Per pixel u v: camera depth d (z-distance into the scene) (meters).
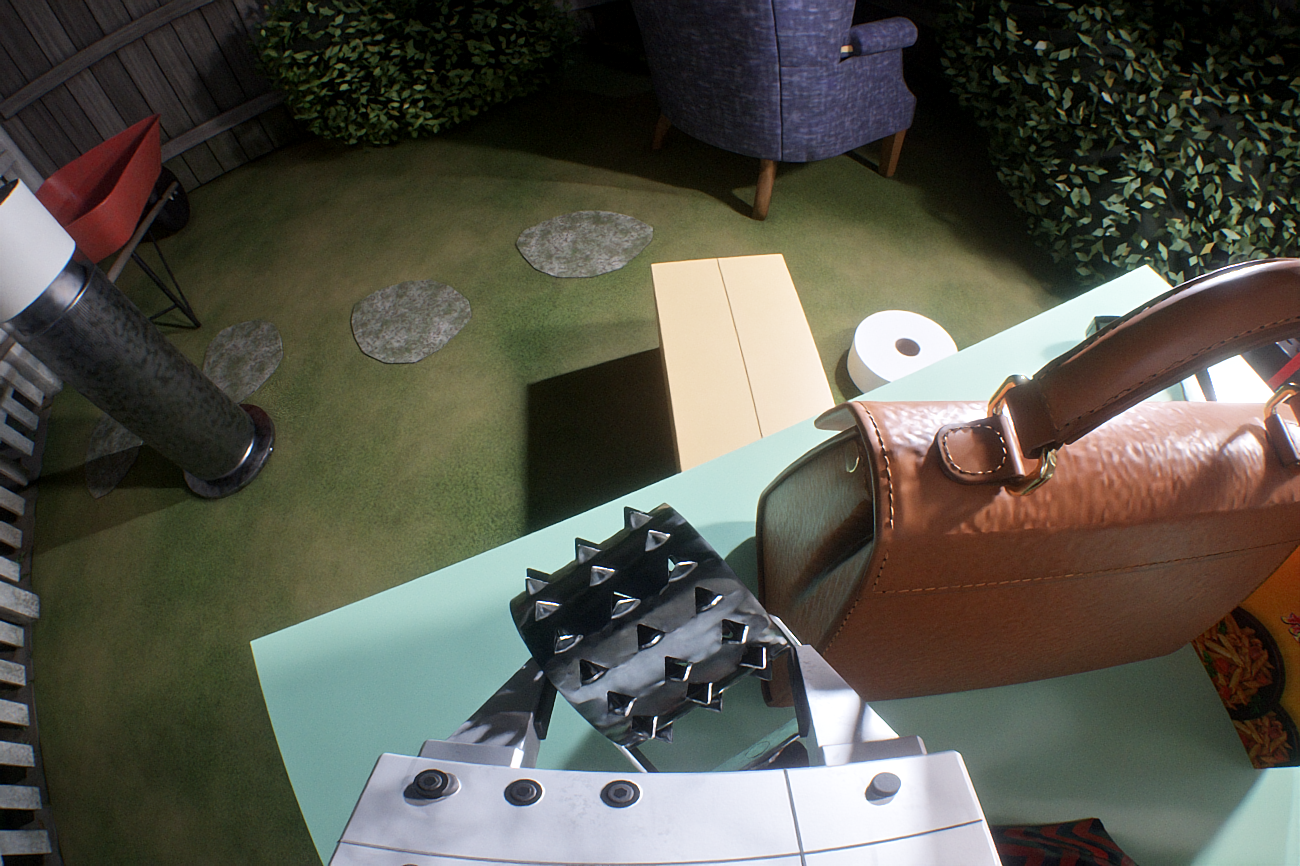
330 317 1.677
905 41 1.261
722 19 1.153
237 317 1.745
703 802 0.100
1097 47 0.981
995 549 0.176
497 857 0.089
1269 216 0.871
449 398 1.463
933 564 0.181
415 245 1.814
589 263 1.671
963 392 0.422
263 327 1.691
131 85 1.722
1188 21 0.834
